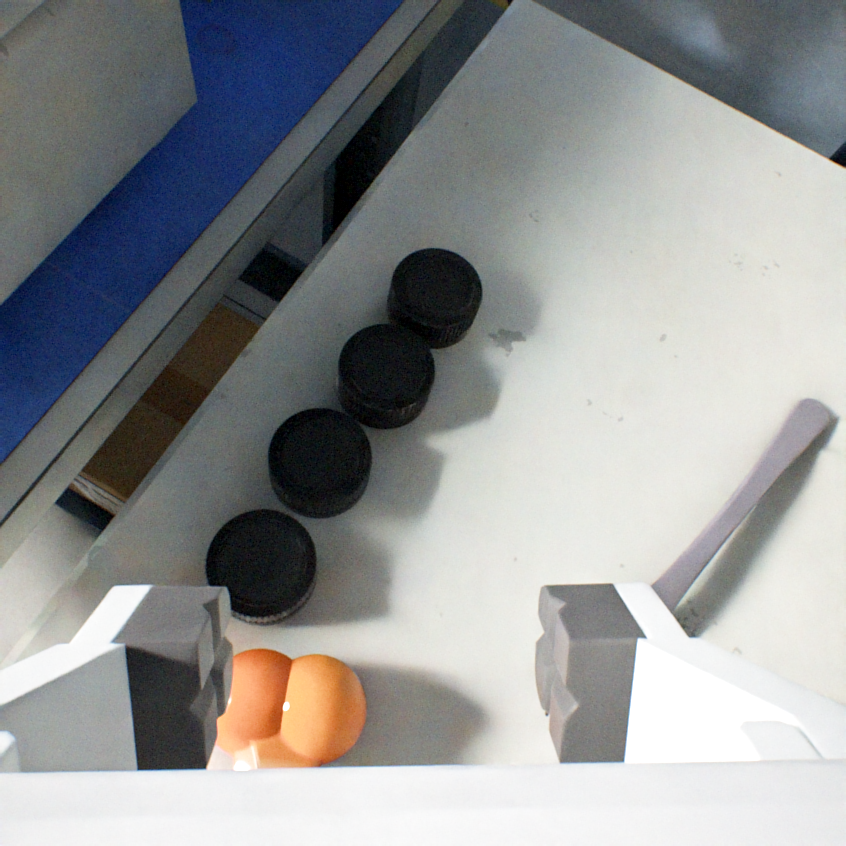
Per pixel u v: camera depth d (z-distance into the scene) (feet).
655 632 0.294
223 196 1.437
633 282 1.108
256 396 0.960
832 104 5.799
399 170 1.119
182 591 0.321
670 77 1.269
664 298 1.105
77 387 1.270
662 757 0.286
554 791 0.170
